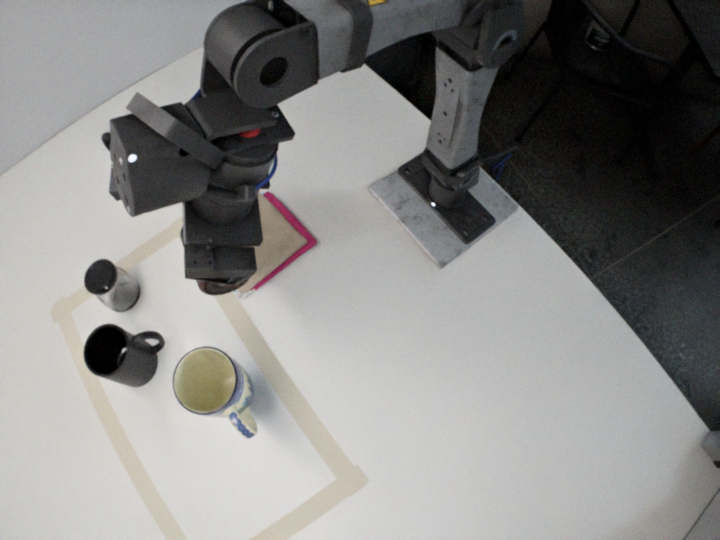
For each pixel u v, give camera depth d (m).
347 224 0.742
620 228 1.646
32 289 0.692
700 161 1.820
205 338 0.662
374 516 0.560
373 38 0.289
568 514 0.551
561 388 0.629
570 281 0.701
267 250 0.703
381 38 0.294
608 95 1.970
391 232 0.736
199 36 0.915
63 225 0.745
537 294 0.692
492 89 1.944
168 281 0.699
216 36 0.255
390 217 0.747
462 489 0.573
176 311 0.679
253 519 0.555
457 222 0.720
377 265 0.712
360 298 0.689
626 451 0.585
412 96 1.912
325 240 0.729
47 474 0.563
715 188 1.754
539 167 1.760
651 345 1.446
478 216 0.725
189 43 0.913
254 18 0.250
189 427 0.606
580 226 1.647
